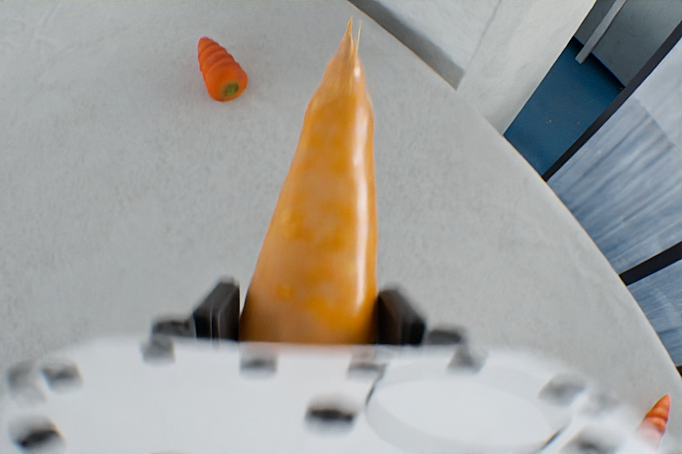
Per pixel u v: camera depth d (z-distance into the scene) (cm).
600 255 53.0
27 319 38.1
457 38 61.9
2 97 49.6
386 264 47.8
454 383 5.6
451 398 5.1
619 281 51.8
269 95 55.3
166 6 61.5
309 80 57.3
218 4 62.8
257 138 52.0
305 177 14.0
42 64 53.4
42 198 44.3
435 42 66.5
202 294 43.4
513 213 53.2
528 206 54.1
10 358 35.5
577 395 5.0
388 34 64.1
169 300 42.5
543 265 50.8
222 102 53.7
